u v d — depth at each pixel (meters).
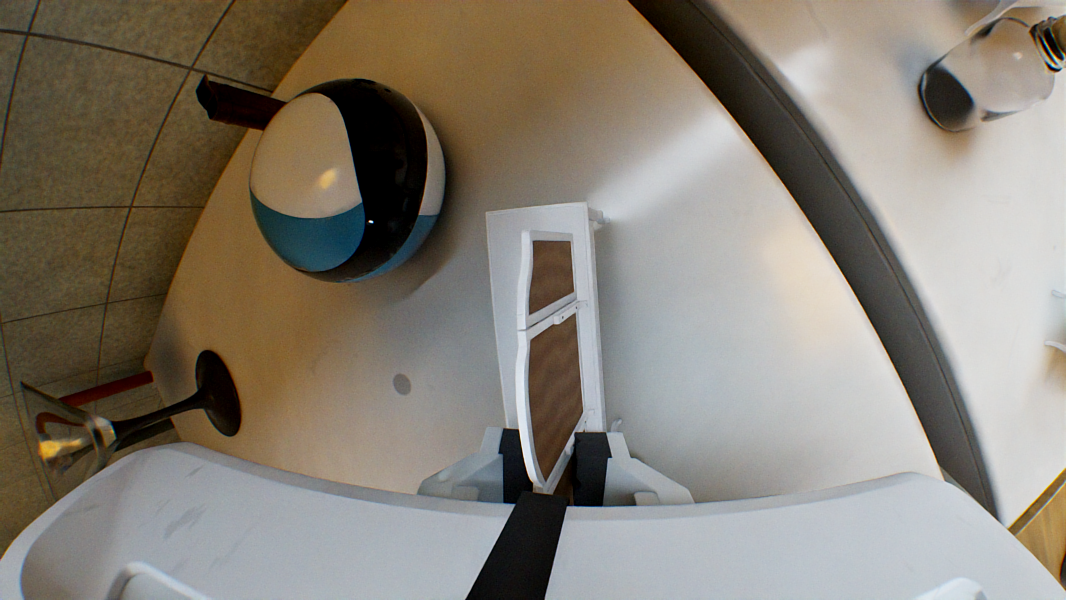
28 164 0.087
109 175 0.173
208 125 0.238
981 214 0.162
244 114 0.169
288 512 0.055
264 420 0.261
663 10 0.235
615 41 0.186
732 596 0.052
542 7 0.190
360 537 0.055
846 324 0.183
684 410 0.202
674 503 0.087
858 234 0.209
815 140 0.186
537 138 0.199
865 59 0.165
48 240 0.136
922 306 0.179
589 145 0.195
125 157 0.179
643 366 0.203
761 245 0.187
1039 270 0.156
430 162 0.164
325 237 0.139
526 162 0.201
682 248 0.193
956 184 0.164
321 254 0.144
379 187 0.143
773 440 0.196
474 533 0.062
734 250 0.189
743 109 0.247
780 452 0.196
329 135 0.129
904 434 0.183
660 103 0.187
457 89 0.203
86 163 0.144
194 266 0.262
